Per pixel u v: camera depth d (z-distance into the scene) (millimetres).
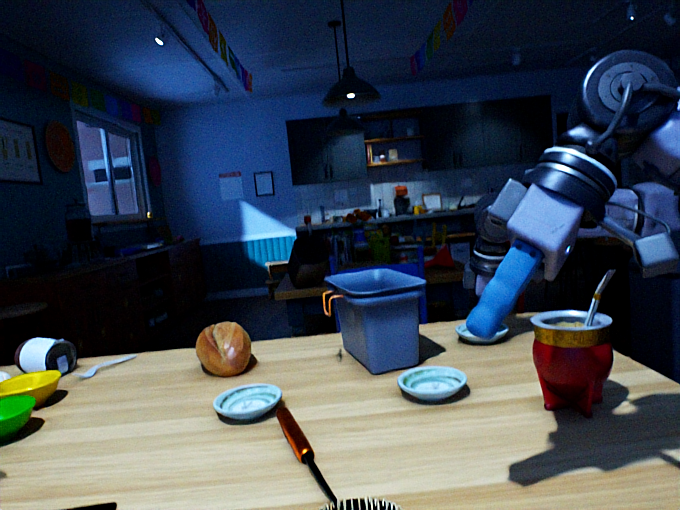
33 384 825
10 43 3516
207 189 6514
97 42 3817
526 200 376
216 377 841
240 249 6593
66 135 4137
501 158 6157
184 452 579
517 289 379
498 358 787
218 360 825
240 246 6590
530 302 4664
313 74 5487
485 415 593
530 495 429
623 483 430
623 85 349
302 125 6105
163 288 5172
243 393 712
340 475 496
